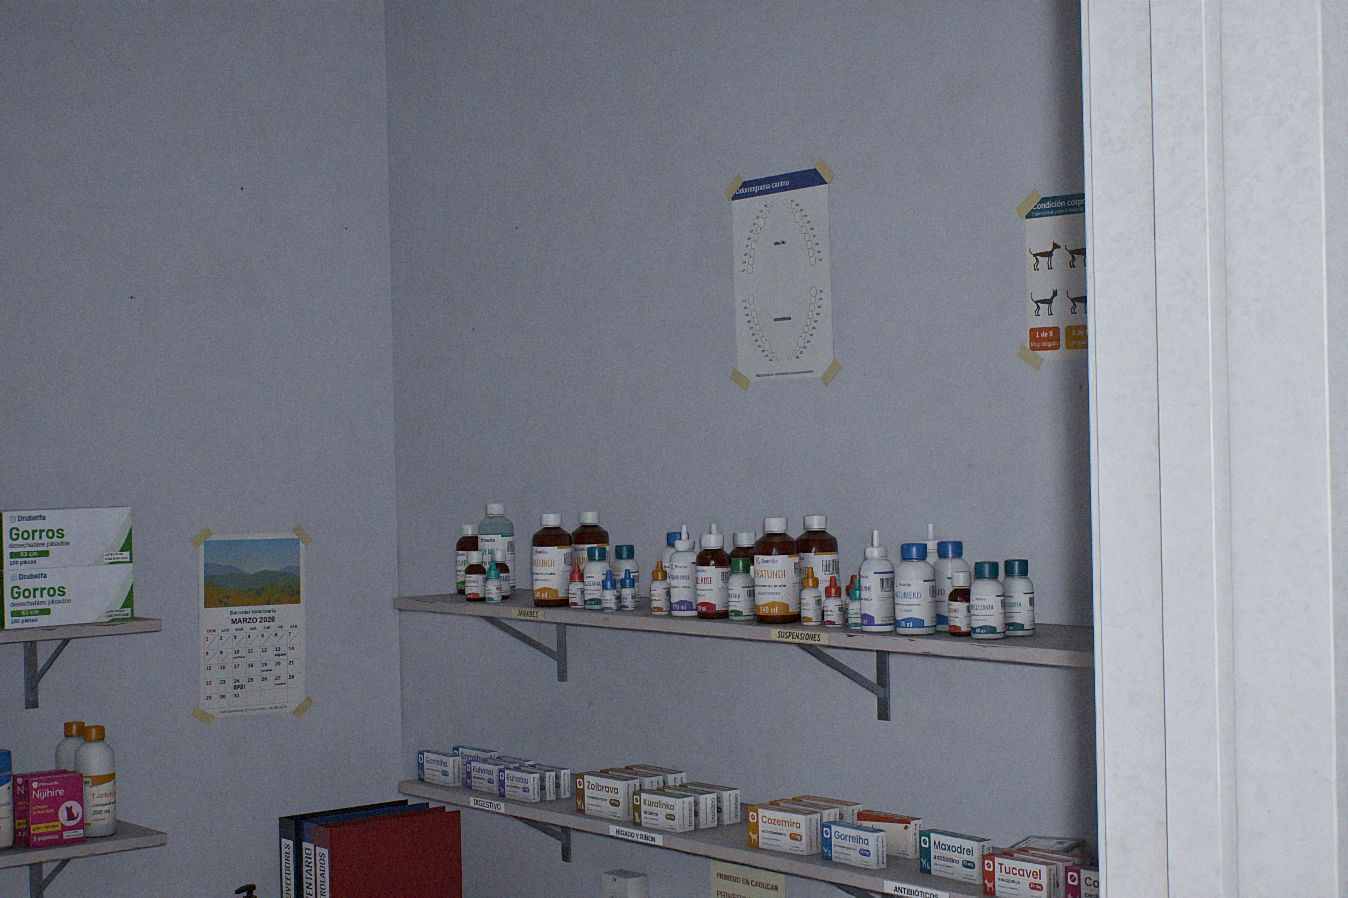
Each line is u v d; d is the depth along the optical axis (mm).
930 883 2655
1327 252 881
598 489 3540
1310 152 884
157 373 3724
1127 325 959
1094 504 983
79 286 3637
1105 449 970
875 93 3026
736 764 3288
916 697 2990
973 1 2880
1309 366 887
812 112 3126
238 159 3824
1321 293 882
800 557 2940
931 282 2951
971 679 2910
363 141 3984
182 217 3756
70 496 3624
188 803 3754
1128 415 960
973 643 2567
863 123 3046
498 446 3759
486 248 3774
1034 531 2818
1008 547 2854
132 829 3507
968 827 2920
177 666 3743
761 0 3206
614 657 3517
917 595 2673
